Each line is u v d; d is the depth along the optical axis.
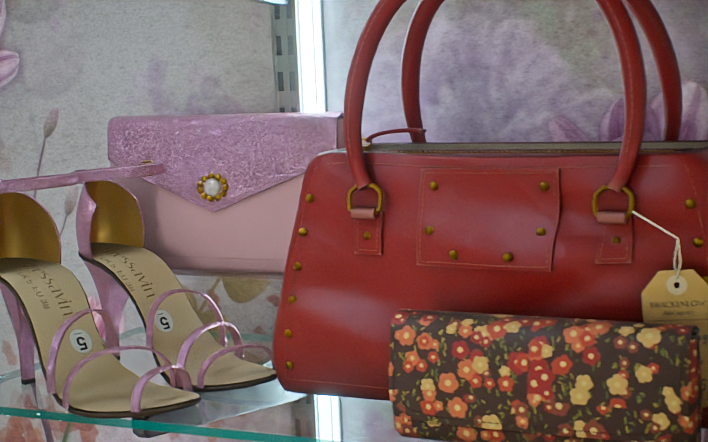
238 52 1.245
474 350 0.863
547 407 0.841
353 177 0.972
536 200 0.925
